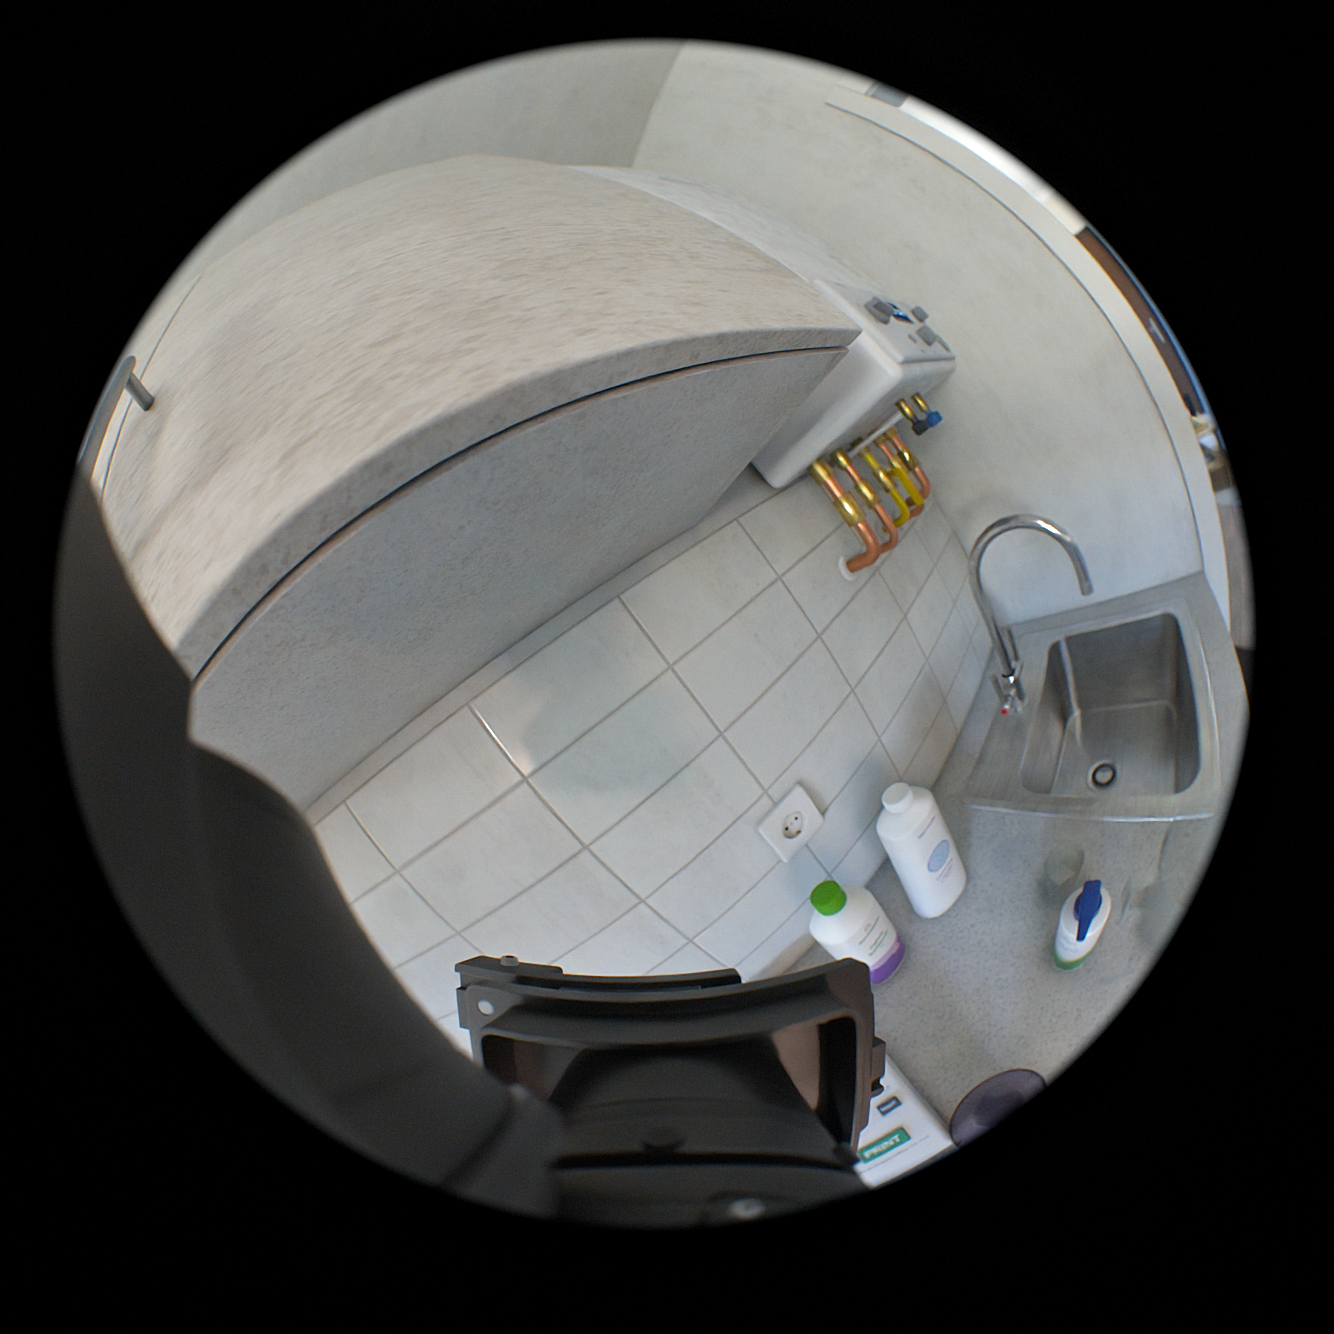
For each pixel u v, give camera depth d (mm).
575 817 344
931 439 579
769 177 318
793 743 428
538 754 347
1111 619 319
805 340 134
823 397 322
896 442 532
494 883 304
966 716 558
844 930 249
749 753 409
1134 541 243
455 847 301
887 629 514
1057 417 295
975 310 296
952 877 283
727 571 444
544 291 85
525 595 244
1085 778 320
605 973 308
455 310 74
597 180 134
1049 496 402
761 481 500
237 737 81
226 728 72
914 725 501
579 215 106
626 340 87
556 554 215
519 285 83
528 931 300
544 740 351
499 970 70
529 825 329
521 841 323
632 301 93
